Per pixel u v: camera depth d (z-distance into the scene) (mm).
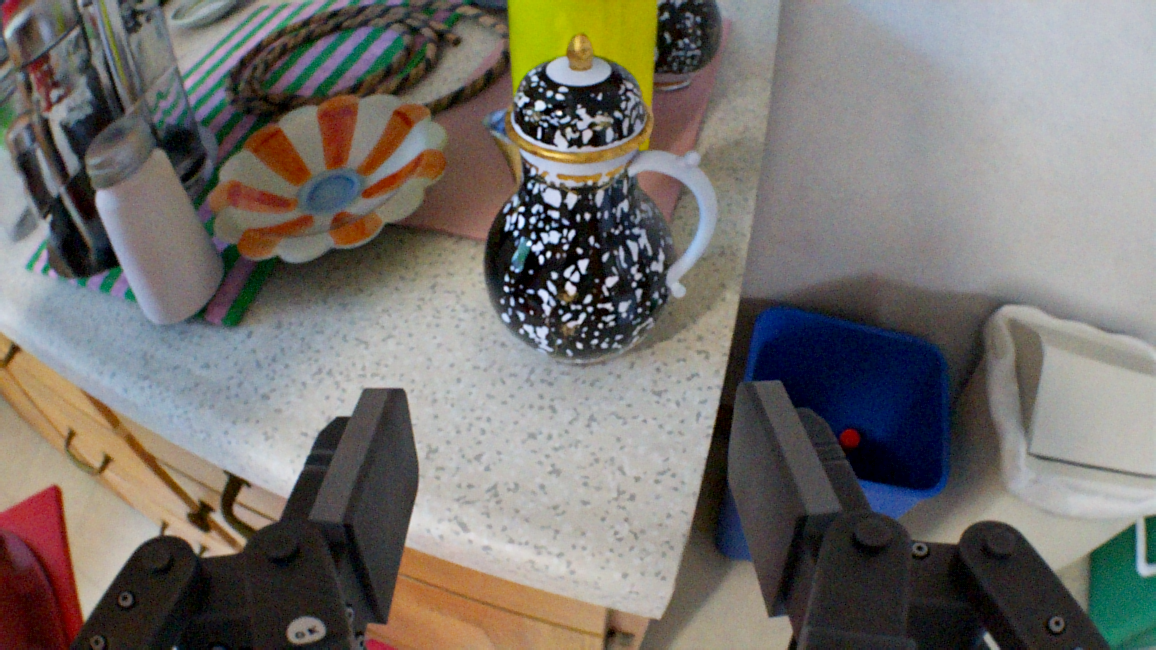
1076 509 633
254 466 266
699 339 308
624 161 221
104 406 477
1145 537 844
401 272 333
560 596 363
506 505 255
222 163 391
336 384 290
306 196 348
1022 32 567
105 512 1122
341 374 293
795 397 1088
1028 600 62
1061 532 756
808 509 84
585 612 378
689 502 257
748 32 506
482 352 302
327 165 365
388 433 103
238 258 334
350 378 292
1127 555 893
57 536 324
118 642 53
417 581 452
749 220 359
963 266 847
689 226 355
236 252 337
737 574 1127
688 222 357
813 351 1004
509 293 253
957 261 845
